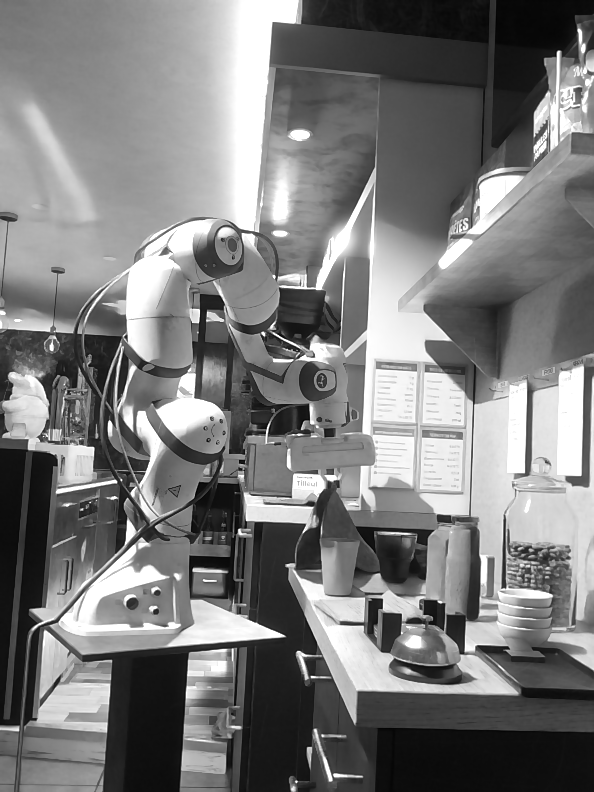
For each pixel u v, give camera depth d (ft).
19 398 14.548
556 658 3.206
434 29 6.462
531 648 3.217
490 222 3.872
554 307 4.779
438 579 4.276
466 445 6.239
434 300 5.599
